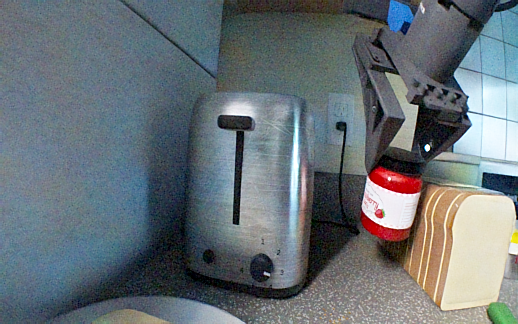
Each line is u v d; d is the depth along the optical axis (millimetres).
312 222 505
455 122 169
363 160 539
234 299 221
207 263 227
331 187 534
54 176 157
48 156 150
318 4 491
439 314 185
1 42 96
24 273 123
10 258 112
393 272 282
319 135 554
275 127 214
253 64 572
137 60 260
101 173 217
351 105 533
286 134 214
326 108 548
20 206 123
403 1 208
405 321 184
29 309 123
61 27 146
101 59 201
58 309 153
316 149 557
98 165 212
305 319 197
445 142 191
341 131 539
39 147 140
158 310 163
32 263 132
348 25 527
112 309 149
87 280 193
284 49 557
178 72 367
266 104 218
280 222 215
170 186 370
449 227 188
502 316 138
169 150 361
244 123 188
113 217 237
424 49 154
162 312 162
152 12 275
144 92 283
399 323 183
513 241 218
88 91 190
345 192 529
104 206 222
